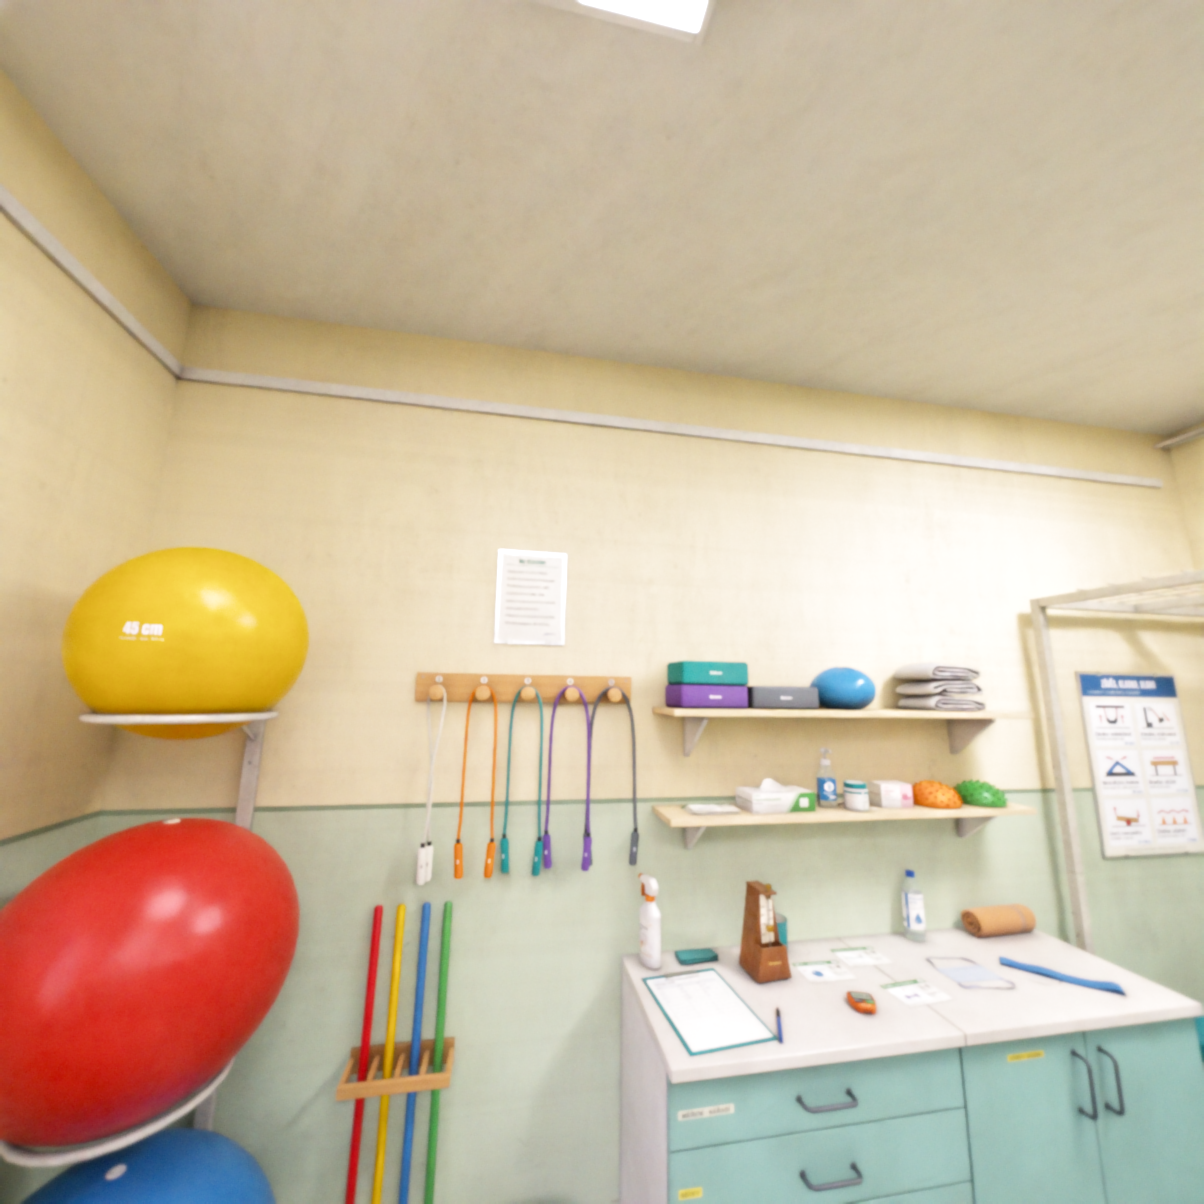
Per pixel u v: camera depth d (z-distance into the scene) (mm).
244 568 1160
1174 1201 1287
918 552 2058
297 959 1431
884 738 1887
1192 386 2052
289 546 1617
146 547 1536
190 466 1603
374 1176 1333
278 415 1681
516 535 1760
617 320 1737
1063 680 2081
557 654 1715
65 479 1248
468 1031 1478
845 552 1994
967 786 1794
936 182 1254
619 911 1611
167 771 1451
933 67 1024
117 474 1410
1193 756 2137
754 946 1480
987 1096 1245
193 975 932
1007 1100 1253
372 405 1745
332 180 1272
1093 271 1507
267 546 1605
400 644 1628
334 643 1592
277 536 1615
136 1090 877
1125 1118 1301
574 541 1796
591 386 1913
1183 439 2334
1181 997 1405
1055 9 935
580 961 1565
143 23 975
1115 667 2142
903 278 1544
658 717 1742
